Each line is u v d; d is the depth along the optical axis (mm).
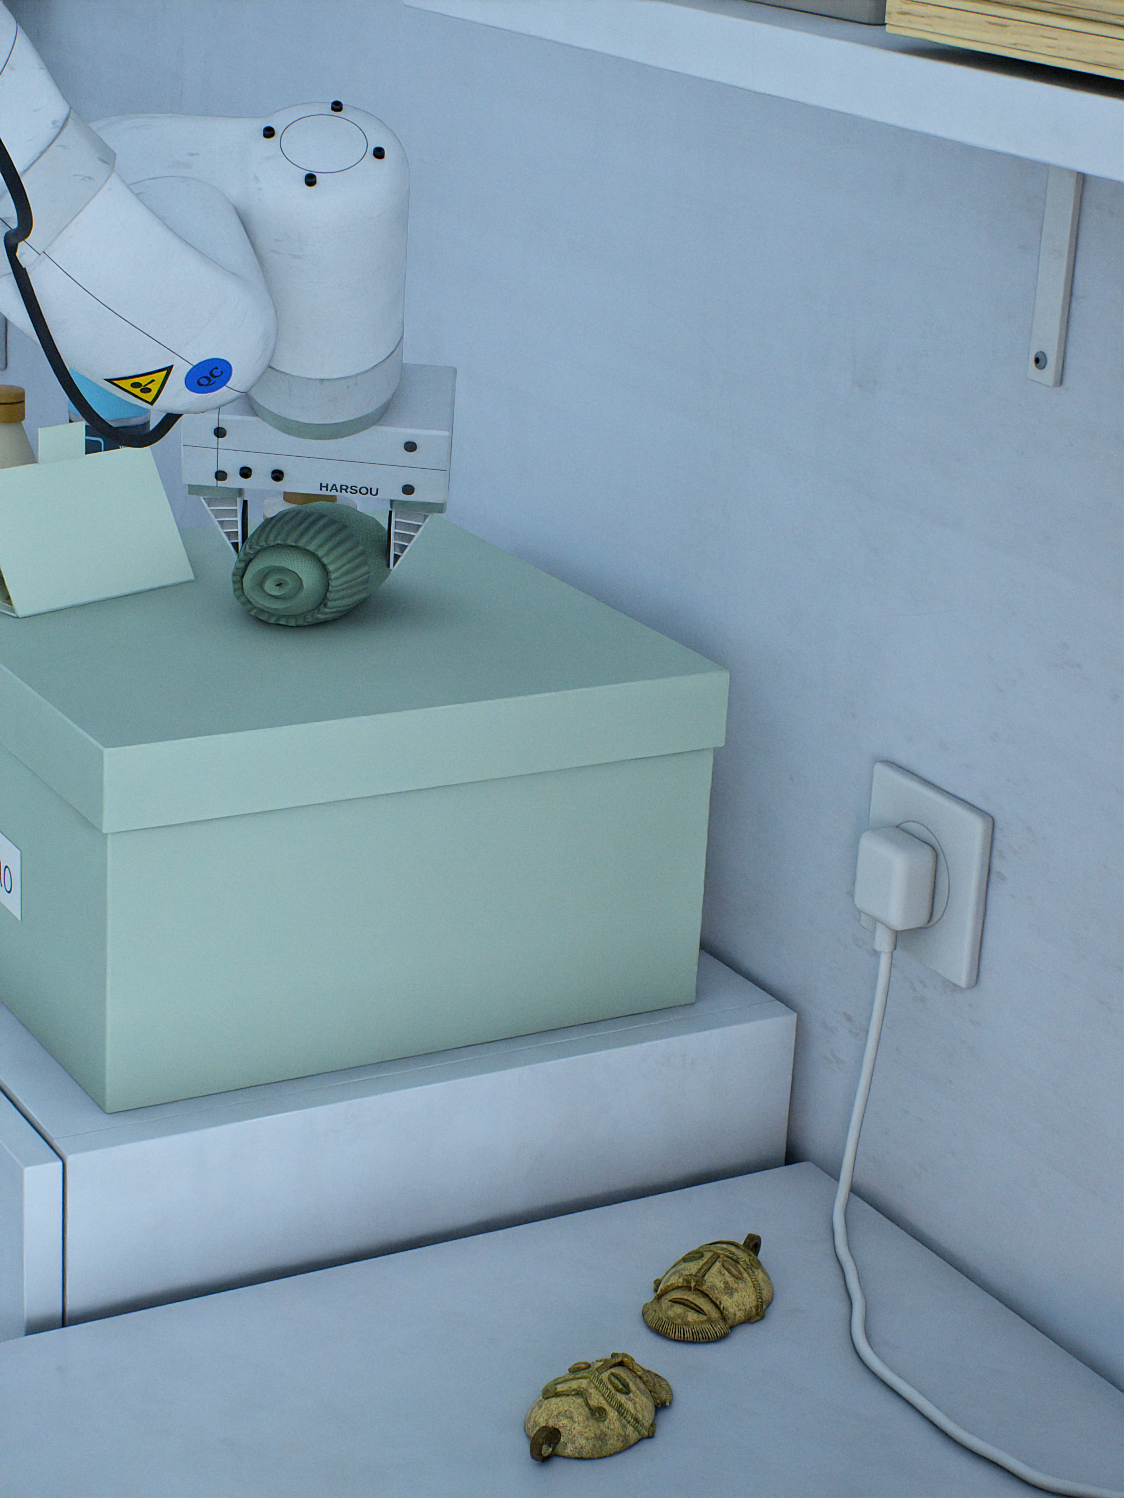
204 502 1468
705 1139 1497
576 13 1072
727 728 1555
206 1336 1316
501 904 1428
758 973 1557
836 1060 1505
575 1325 1342
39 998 1414
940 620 1389
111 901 1323
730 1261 1359
